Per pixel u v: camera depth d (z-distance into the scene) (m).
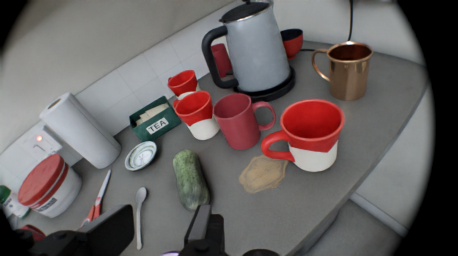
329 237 0.946
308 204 0.295
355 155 0.319
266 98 0.501
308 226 0.272
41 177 0.481
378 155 0.301
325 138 0.254
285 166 0.358
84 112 0.503
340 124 0.260
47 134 0.551
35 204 0.441
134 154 0.539
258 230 0.296
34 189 0.451
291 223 0.285
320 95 0.455
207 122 0.453
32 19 0.437
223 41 0.752
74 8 0.483
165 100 0.622
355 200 0.998
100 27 0.538
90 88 0.592
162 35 0.638
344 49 0.404
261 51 0.440
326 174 0.317
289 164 0.358
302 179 0.328
